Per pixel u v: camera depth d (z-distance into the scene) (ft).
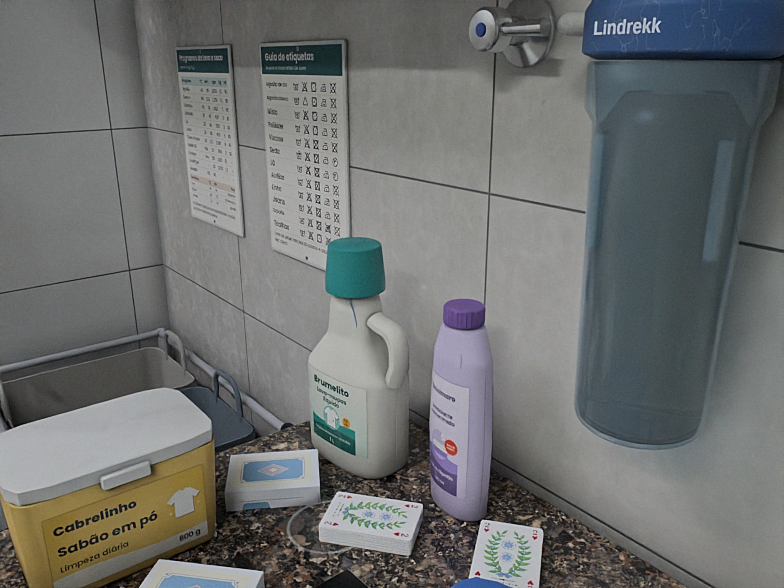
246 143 3.662
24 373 4.687
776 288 1.651
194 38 3.907
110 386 4.919
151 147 4.799
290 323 3.676
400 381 2.349
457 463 2.169
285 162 3.342
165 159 4.635
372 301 2.370
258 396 4.201
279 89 3.250
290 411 3.890
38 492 1.758
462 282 2.532
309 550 2.109
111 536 1.917
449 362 2.102
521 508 2.302
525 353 2.351
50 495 1.773
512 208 2.266
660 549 2.071
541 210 2.171
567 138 2.039
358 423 2.392
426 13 2.400
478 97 2.286
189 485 2.026
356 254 2.284
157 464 1.942
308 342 3.559
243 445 2.687
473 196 2.397
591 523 2.268
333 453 2.527
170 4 4.072
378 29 2.621
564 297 2.168
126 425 2.046
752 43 1.264
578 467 2.264
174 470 1.982
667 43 1.283
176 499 2.013
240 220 3.870
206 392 4.389
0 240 4.395
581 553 2.091
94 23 4.414
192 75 3.986
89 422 2.064
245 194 3.792
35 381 4.595
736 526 1.858
